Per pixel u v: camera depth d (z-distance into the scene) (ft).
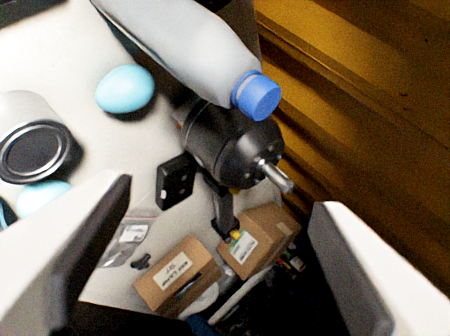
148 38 1.108
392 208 3.444
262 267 4.144
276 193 4.385
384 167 2.856
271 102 1.087
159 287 3.158
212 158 1.929
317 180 4.526
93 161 1.897
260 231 3.803
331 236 0.192
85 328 10.698
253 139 1.862
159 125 2.089
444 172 2.464
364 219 4.225
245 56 1.057
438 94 1.960
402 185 2.800
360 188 3.624
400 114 2.206
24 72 1.338
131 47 1.611
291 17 2.441
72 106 1.589
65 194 0.178
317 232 0.215
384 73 2.134
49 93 1.468
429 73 1.953
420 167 2.642
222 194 2.784
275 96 1.081
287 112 3.478
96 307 10.323
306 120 3.284
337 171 3.751
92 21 1.402
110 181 0.204
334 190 3.961
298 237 5.357
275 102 1.105
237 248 3.967
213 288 4.550
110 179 0.207
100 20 1.423
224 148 1.875
